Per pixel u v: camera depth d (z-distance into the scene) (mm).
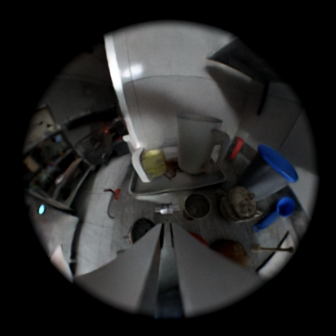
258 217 127
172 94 228
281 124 100
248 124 265
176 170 290
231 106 254
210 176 257
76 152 1127
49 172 411
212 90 209
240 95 201
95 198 1060
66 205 669
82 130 1211
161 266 95
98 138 1367
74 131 974
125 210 195
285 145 107
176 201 211
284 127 92
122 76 141
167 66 140
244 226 126
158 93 220
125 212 191
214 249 95
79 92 727
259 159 124
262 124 186
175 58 116
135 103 236
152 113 281
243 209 100
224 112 283
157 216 184
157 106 261
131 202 214
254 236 97
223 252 78
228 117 301
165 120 313
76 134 1048
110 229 726
